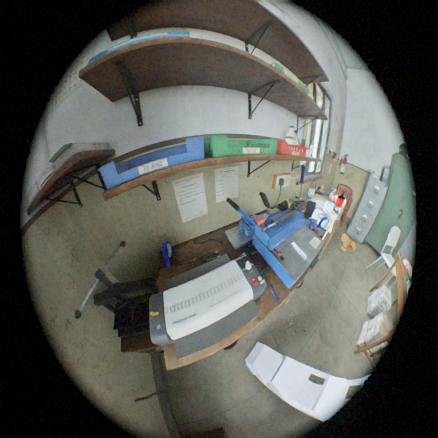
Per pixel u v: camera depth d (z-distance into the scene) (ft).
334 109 2.501
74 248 0.886
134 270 2.077
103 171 0.588
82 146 0.442
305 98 1.053
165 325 0.858
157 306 1.000
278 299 1.257
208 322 0.969
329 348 1.407
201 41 0.378
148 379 1.144
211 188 2.070
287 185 2.930
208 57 0.572
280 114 1.841
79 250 1.001
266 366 1.367
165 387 1.351
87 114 0.520
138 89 0.739
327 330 1.868
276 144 1.252
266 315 1.138
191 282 1.265
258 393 1.240
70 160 0.341
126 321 1.232
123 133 0.984
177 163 0.904
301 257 1.413
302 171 1.725
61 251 0.584
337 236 4.858
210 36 0.642
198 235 2.475
